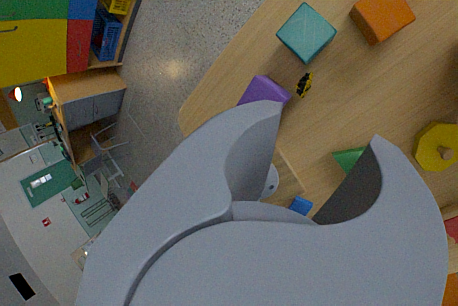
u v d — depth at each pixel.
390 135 0.167
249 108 0.072
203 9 0.824
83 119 1.399
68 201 3.523
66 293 2.460
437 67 0.098
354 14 0.122
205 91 0.305
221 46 0.893
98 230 3.721
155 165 1.921
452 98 0.098
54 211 3.168
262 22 0.197
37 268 2.309
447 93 0.100
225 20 0.800
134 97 1.577
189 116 0.355
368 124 0.180
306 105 0.221
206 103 0.316
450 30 0.071
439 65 0.096
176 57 1.094
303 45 0.153
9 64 0.577
